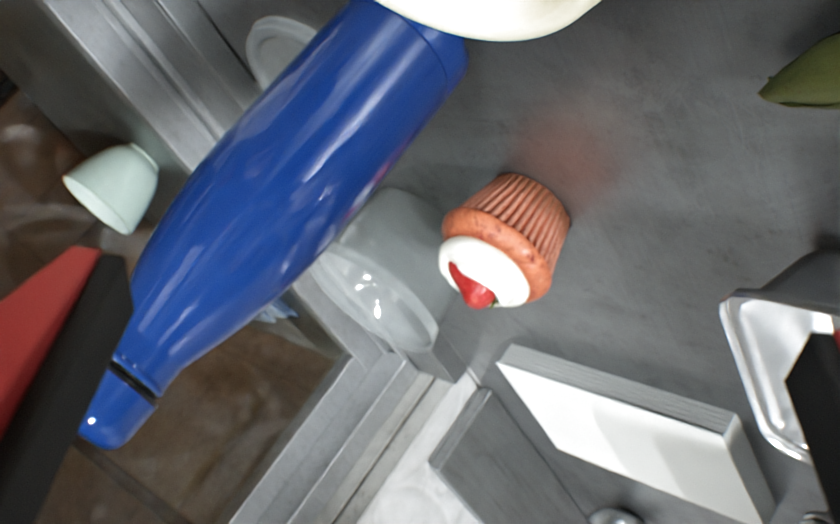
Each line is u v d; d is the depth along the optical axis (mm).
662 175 428
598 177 462
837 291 366
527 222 487
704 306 500
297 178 366
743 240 430
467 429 839
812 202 380
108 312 67
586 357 657
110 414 340
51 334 62
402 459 814
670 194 436
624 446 696
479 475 866
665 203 445
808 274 380
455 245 490
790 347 436
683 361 569
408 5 232
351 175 382
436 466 825
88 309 64
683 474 667
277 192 362
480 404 849
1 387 56
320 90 379
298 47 546
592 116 424
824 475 65
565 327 637
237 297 361
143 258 362
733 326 408
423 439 829
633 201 460
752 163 383
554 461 921
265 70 599
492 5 224
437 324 801
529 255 479
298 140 369
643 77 382
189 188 368
